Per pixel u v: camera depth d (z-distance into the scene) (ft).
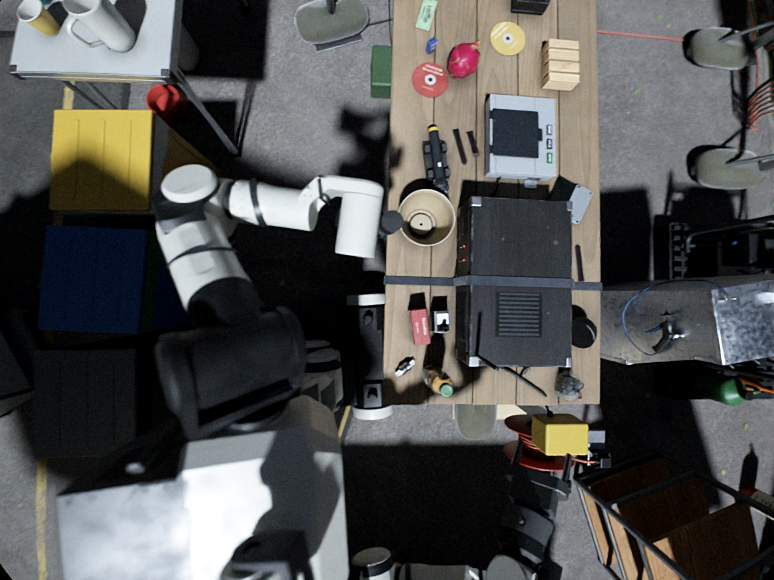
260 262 5.764
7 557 5.299
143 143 3.810
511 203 3.039
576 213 3.529
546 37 3.657
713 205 6.289
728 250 5.110
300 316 5.215
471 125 3.562
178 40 3.602
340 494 1.417
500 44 3.616
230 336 1.237
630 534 5.074
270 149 5.859
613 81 6.284
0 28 5.678
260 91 5.894
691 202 6.266
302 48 5.971
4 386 4.453
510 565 1.837
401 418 5.783
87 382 3.661
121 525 1.128
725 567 4.400
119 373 3.685
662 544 4.364
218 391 1.178
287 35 5.966
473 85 3.583
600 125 6.228
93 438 3.638
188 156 4.664
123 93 5.754
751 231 5.172
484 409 5.474
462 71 3.381
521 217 3.039
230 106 5.852
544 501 2.095
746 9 6.539
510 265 3.013
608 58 6.300
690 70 6.389
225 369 1.180
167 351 1.124
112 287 3.721
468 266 3.058
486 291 2.990
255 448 1.267
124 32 3.291
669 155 6.282
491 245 3.011
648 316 4.142
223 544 1.197
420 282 3.448
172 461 1.310
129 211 3.839
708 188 6.299
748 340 3.317
